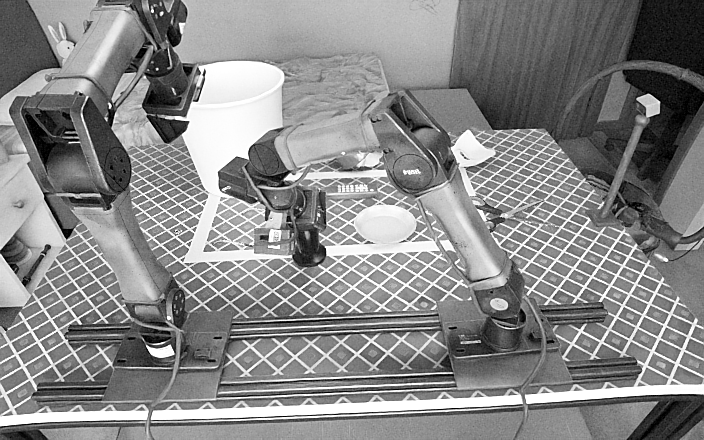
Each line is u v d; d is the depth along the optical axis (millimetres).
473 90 2737
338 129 619
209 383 732
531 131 1449
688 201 2023
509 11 2443
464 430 1249
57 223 2168
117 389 726
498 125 2896
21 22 2347
